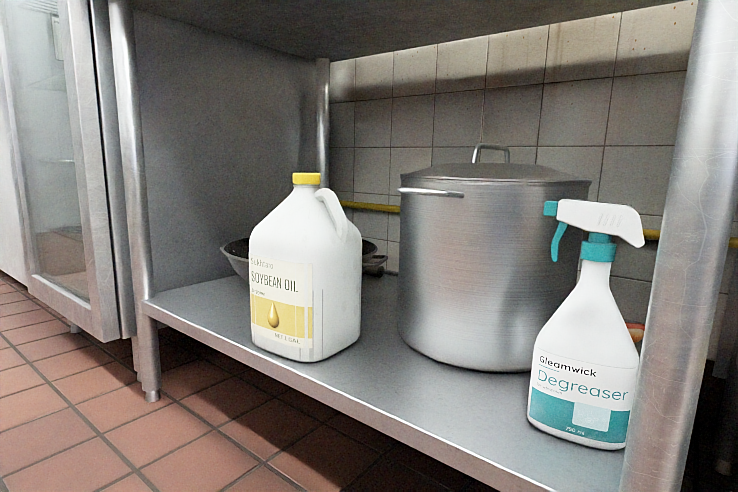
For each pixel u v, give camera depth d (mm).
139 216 884
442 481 748
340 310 665
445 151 1227
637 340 727
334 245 632
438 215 611
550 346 469
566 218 451
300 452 814
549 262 593
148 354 942
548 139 1050
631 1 774
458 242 599
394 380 599
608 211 431
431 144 1252
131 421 900
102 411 930
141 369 951
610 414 448
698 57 294
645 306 971
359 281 707
